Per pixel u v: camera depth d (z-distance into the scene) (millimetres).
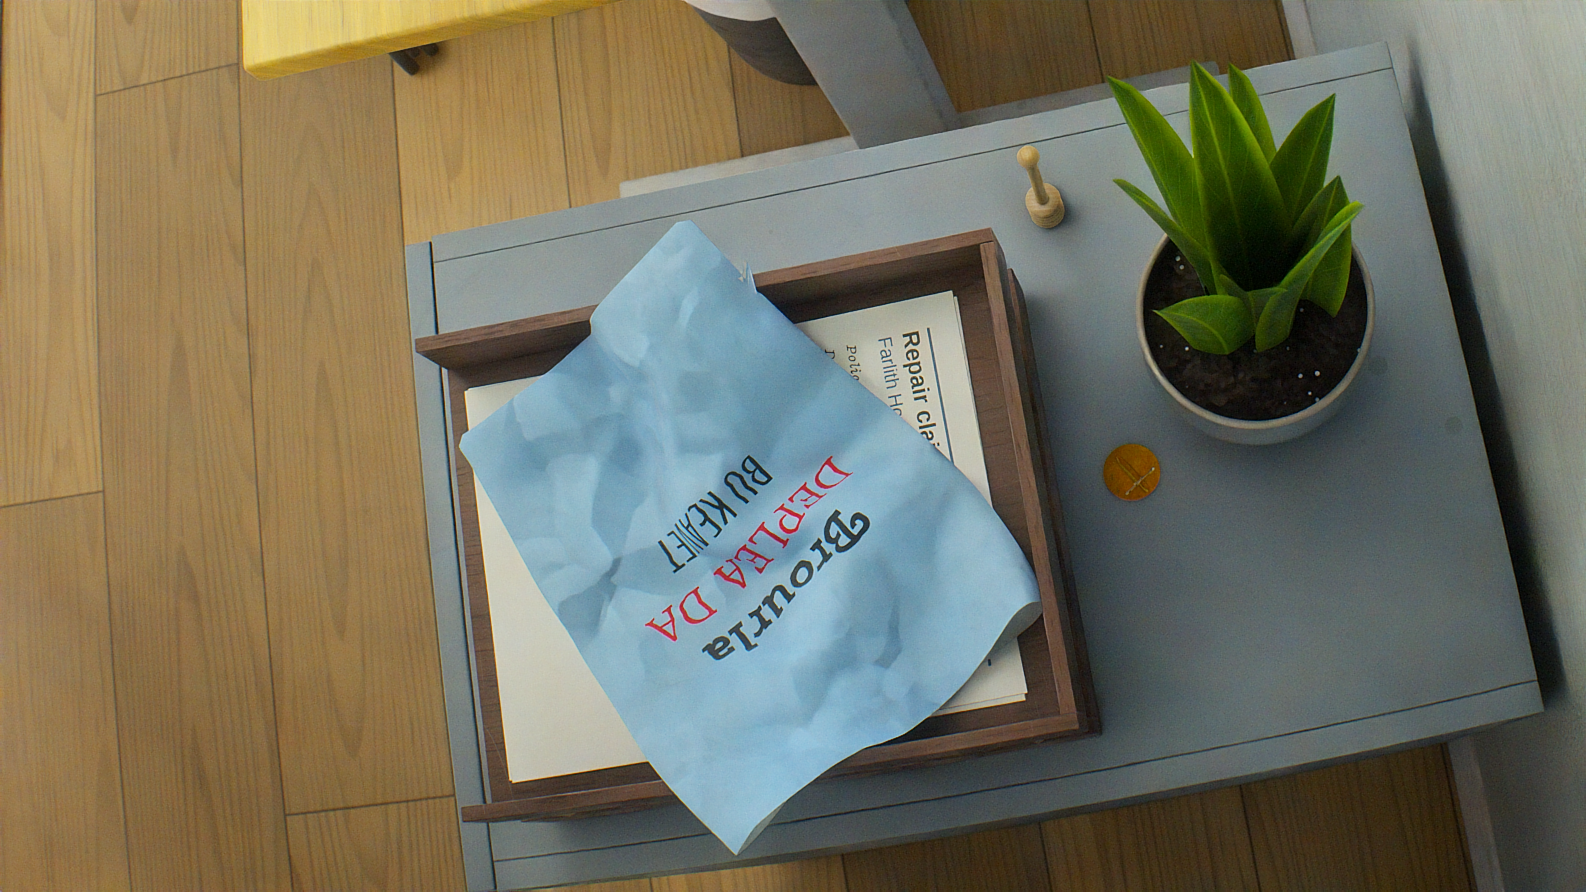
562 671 1036
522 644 1044
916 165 1216
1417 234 1162
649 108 2015
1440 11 1087
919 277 1087
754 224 1216
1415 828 1682
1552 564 1055
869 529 1024
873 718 988
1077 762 1080
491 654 1046
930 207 1205
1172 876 1694
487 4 1247
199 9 2126
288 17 1263
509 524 1067
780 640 1016
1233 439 1054
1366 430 1126
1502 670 1068
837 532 1027
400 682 1838
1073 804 1072
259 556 1899
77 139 2090
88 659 1881
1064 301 1175
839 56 1598
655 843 1091
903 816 1081
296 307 1988
